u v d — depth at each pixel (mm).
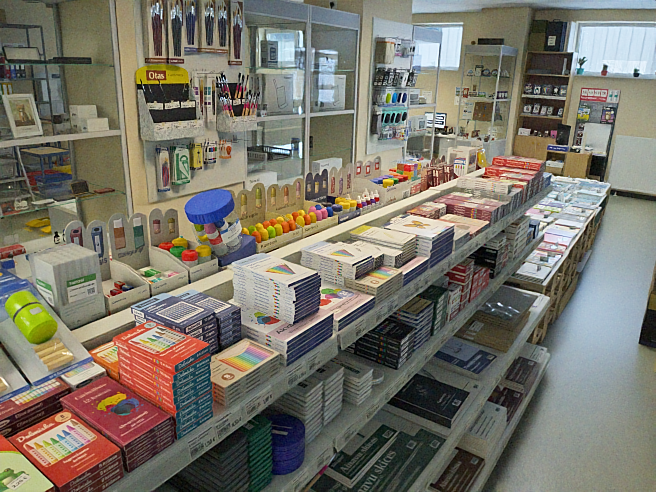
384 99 4703
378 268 1421
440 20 9341
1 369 831
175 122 2820
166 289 1166
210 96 3067
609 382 3130
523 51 8227
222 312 1012
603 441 2607
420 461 1723
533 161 2656
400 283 1414
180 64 2908
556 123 8619
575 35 8190
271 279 1076
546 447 2562
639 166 7977
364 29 4413
